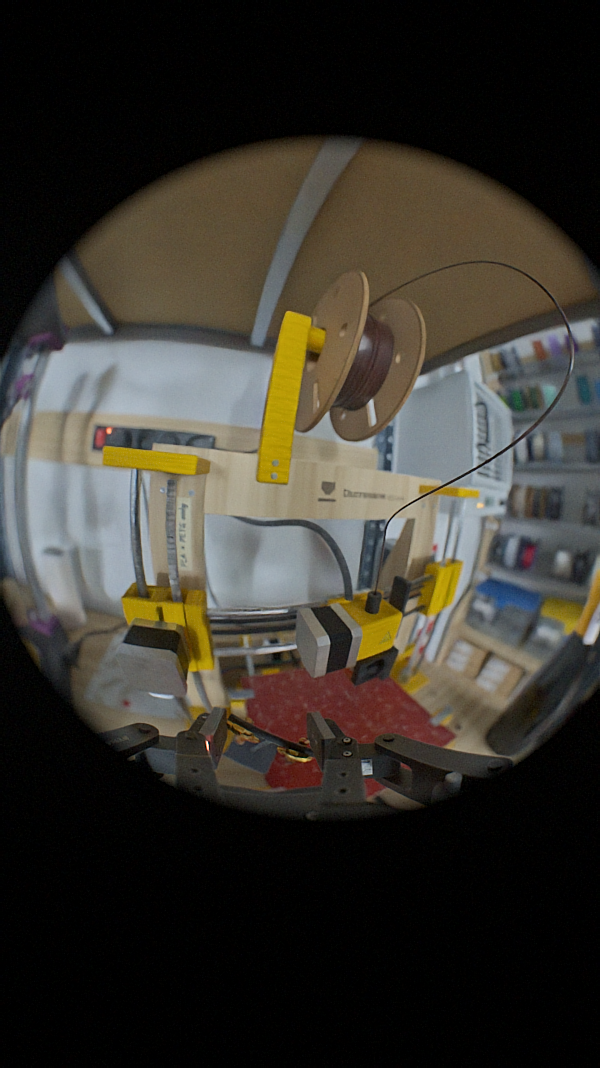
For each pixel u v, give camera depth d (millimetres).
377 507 242
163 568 146
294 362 186
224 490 172
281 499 194
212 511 168
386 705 163
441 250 145
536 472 813
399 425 619
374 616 135
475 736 105
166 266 164
